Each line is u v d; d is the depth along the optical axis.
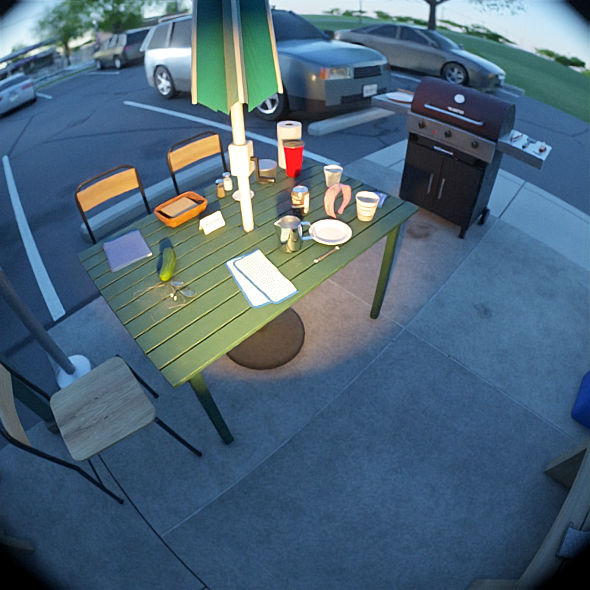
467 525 1.098
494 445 1.362
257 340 1.781
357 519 1.184
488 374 1.653
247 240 1.291
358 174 3.174
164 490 1.268
